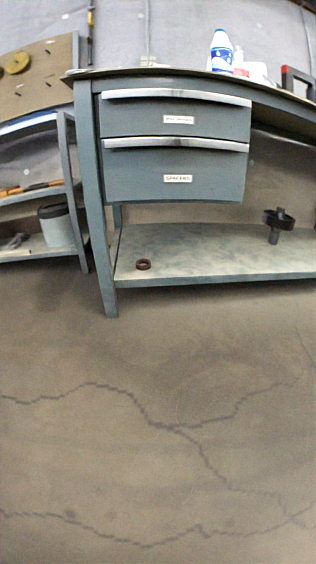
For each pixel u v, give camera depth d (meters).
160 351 0.736
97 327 0.832
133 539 0.243
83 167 0.504
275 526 0.215
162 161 0.520
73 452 0.440
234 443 0.454
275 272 0.817
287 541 0.157
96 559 0.177
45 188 0.903
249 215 1.352
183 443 0.471
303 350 0.684
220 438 0.472
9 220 1.220
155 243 1.037
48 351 0.727
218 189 0.576
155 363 0.695
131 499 0.341
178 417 0.537
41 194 0.848
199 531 0.255
